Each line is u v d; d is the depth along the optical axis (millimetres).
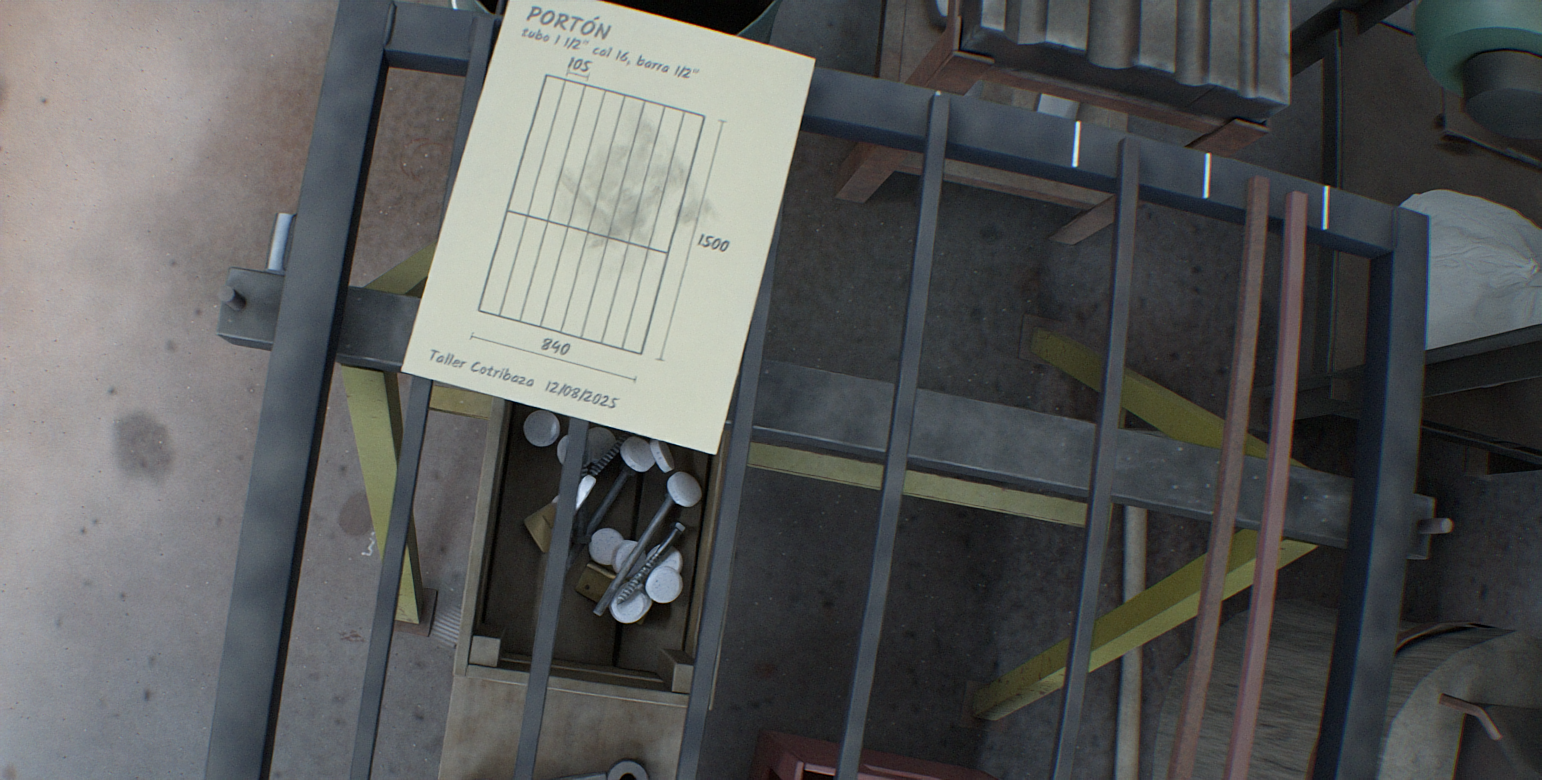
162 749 1650
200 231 1674
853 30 1685
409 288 1025
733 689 1655
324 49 1682
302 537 895
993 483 1664
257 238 1673
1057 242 1676
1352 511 907
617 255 865
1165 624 1191
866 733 1653
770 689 1655
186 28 1683
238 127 1679
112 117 1679
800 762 1393
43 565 1658
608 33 871
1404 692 1183
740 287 865
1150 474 914
